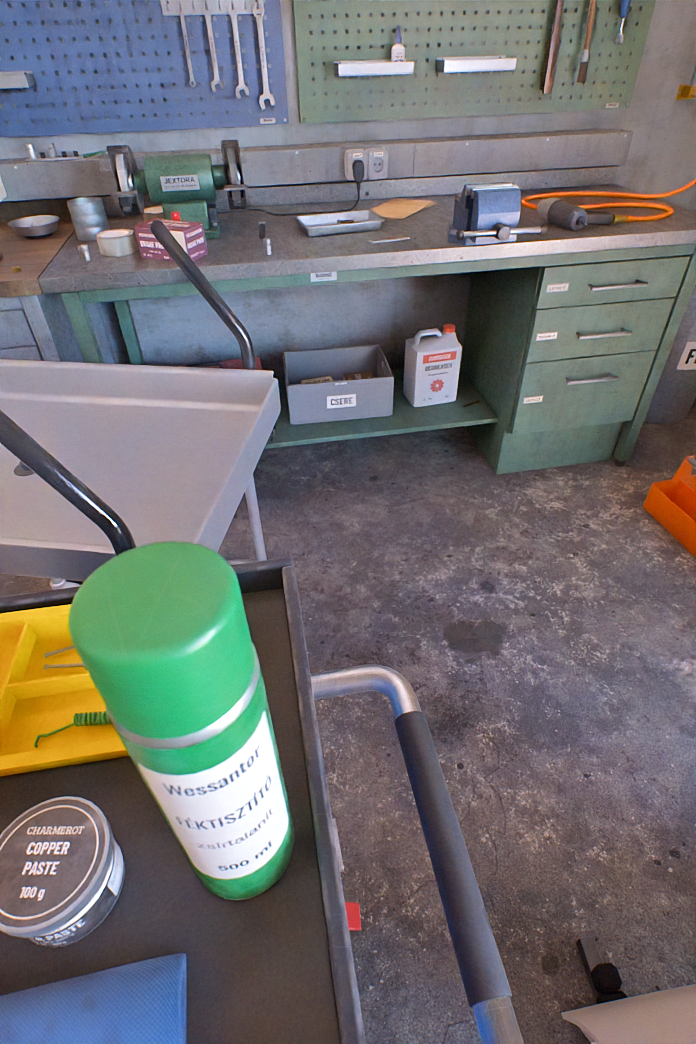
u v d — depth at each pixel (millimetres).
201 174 1595
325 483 2250
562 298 1775
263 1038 295
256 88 1806
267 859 319
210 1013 303
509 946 1091
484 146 1939
